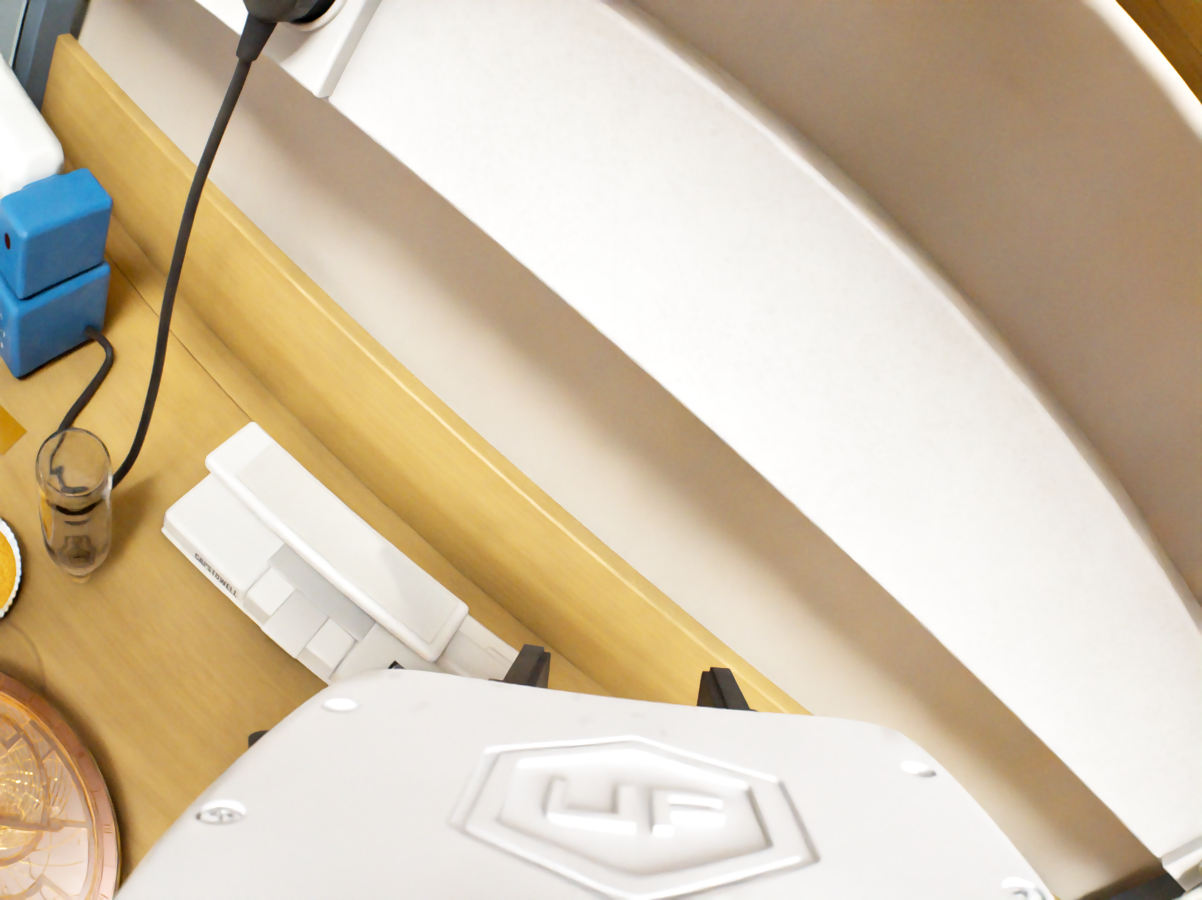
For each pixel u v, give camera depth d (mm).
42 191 265
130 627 288
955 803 77
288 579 343
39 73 373
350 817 59
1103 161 246
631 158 212
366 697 94
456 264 385
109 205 298
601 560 405
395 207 380
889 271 202
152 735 264
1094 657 235
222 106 218
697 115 199
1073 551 220
